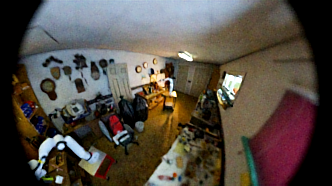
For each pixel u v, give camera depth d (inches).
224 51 34.29
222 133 33.37
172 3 9.65
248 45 16.74
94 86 51.44
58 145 9.12
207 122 49.38
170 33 25.98
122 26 18.87
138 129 65.03
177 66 172.21
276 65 8.22
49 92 19.28
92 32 17.69
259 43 11.92
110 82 61.07
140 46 51.80
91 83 48.46
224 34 17.14
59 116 25.27
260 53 15.06
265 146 6.47
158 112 106.59
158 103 129.41
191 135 36.35
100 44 35.12
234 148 17.98
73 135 34.08
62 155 13.57
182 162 22.82
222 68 87.45
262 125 10.53
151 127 78.98
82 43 25.06
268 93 11.02
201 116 54.85
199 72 146.60
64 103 31.01
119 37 29.10
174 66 176.81
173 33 25.69
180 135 36.59
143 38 33.34
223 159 20.32
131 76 84.44
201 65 138.73
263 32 7.21
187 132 38.31
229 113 34.73
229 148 20.83
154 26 20.59
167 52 75.25
